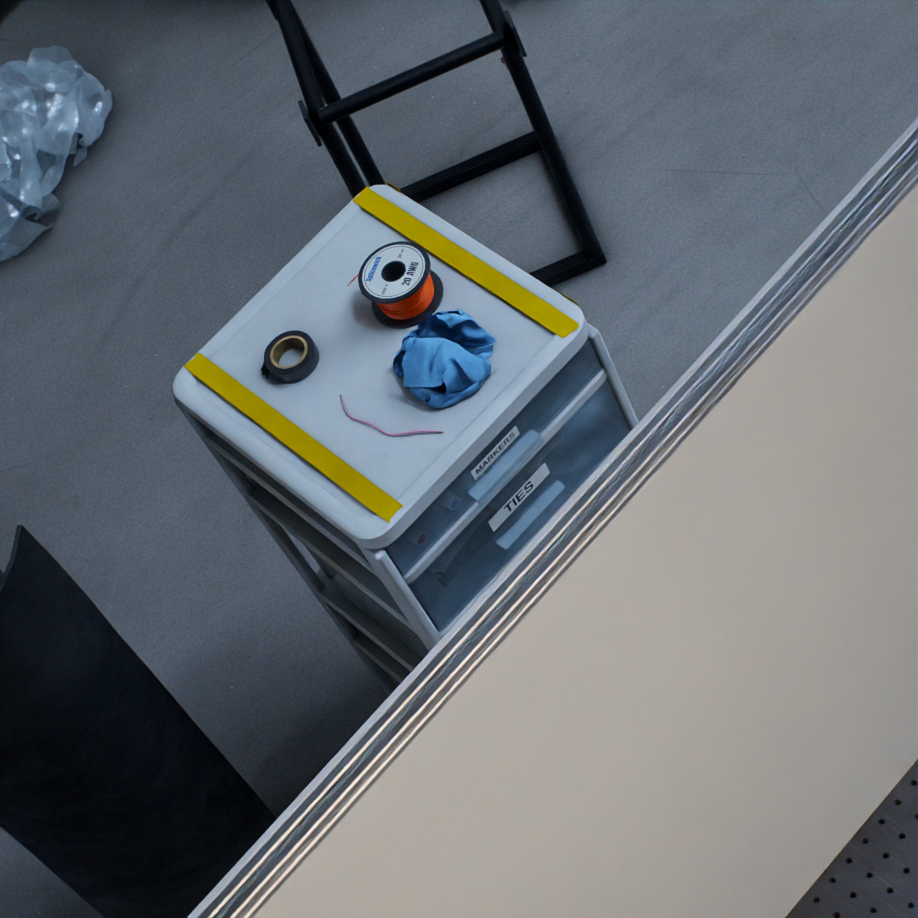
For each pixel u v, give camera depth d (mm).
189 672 3437
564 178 3437
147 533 3600
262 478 2604
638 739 1822
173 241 3915
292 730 3331
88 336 3858
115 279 3908
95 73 4196
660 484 1655
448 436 2451
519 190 3746
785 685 1966
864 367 1790
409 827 1638
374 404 2503
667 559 1715
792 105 3671
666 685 1811
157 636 3490
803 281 1626
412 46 3992
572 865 1846
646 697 1797
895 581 2023
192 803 2786
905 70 3640
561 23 3916
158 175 4010
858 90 3647
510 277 2536
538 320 2492
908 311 1797
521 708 1669
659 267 3578
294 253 3819
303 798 1525
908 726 2205
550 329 2480
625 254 3611
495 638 1561
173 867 2824
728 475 1719
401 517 2414
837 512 1878
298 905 1583
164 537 3586
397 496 2429
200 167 3989
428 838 1664
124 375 3788
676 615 1767
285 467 2489
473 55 3196
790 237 3534
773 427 1733
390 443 2469
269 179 3925
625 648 1735
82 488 3687
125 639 3504
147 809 2721
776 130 3653
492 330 2509
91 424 3753
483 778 1678
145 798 2707
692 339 3487
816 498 1839
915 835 2222
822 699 2034
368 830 1600
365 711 3311
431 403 2466
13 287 3970
